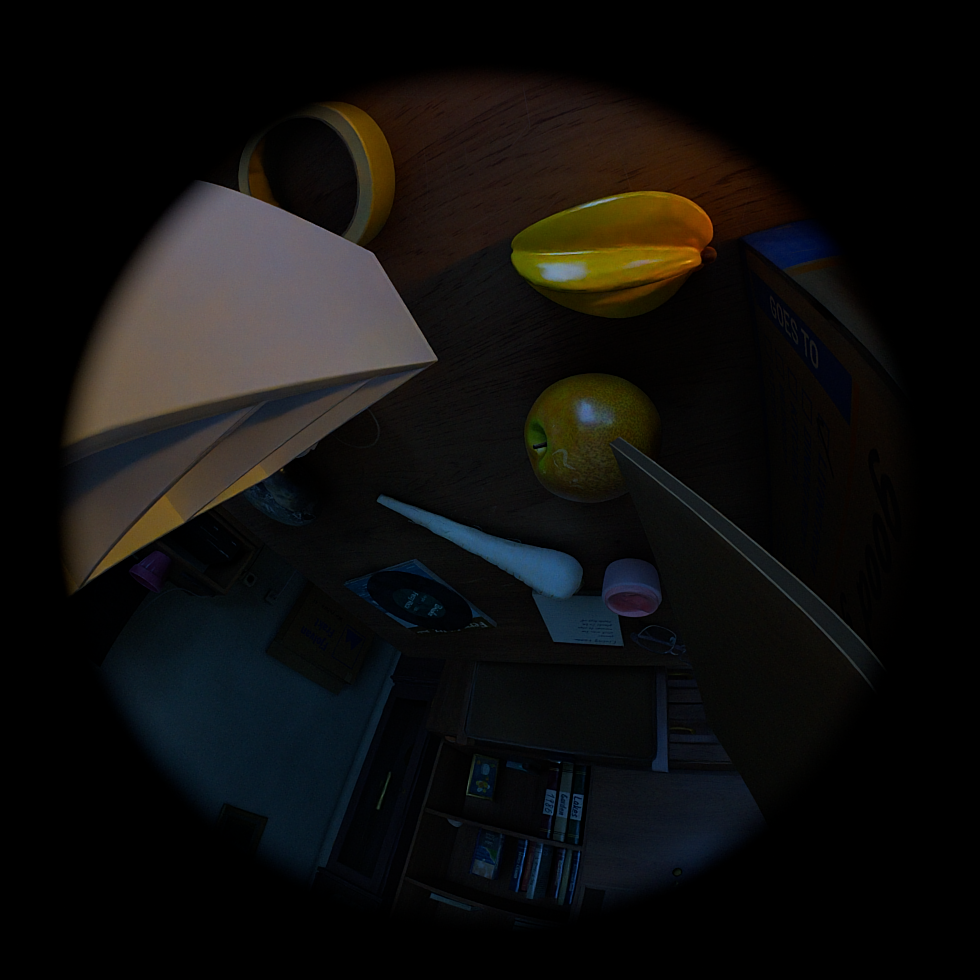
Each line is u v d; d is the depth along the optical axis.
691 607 0.152
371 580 0.571
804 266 0.131
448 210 0.213
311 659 2.156
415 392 0.316
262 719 1.926
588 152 0.177
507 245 0.221
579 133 0.171
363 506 0.453
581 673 0.712
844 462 0.121
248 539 1.618
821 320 0.110
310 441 0.085
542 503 0.377
